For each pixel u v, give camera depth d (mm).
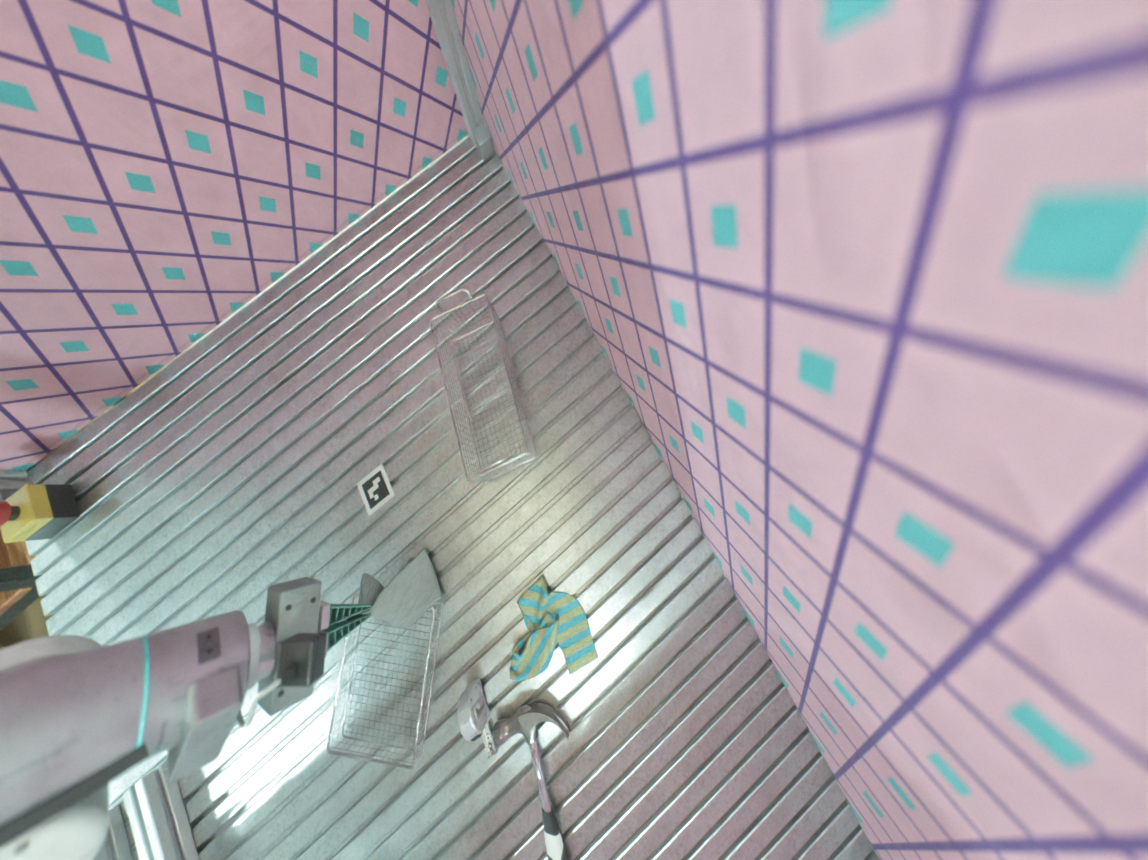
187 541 628
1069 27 83
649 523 620
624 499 626
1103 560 122
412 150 690
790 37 137
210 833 561
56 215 454
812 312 187
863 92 124
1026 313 112
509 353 670
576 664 585
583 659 586
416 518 627
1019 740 191
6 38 351
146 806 532
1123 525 114
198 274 605
